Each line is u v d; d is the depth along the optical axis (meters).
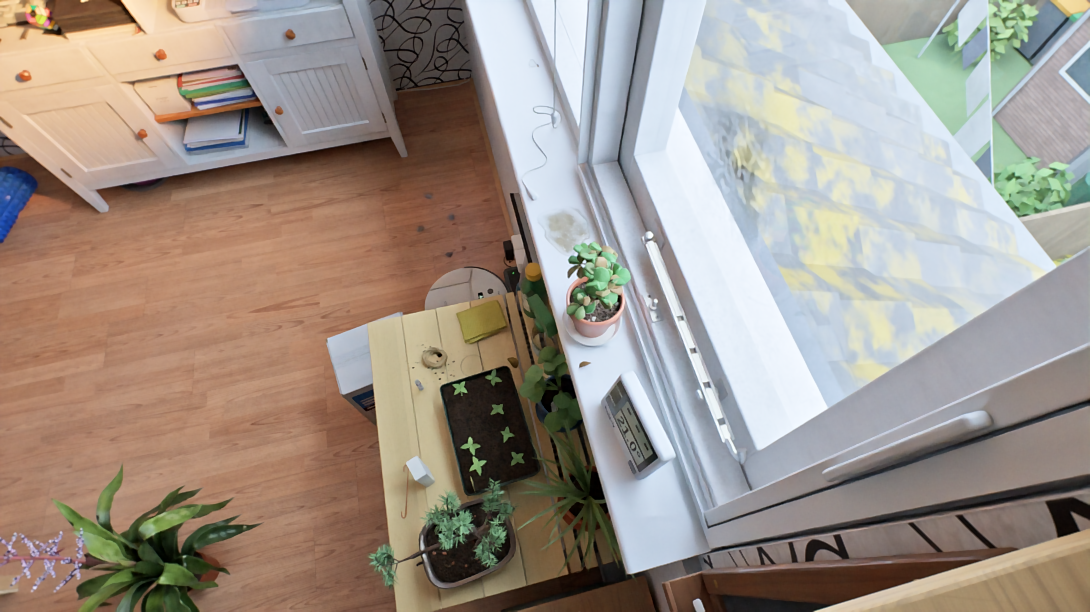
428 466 1.058
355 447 1.870
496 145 2.165
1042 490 0.238
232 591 1.668
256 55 1.896
